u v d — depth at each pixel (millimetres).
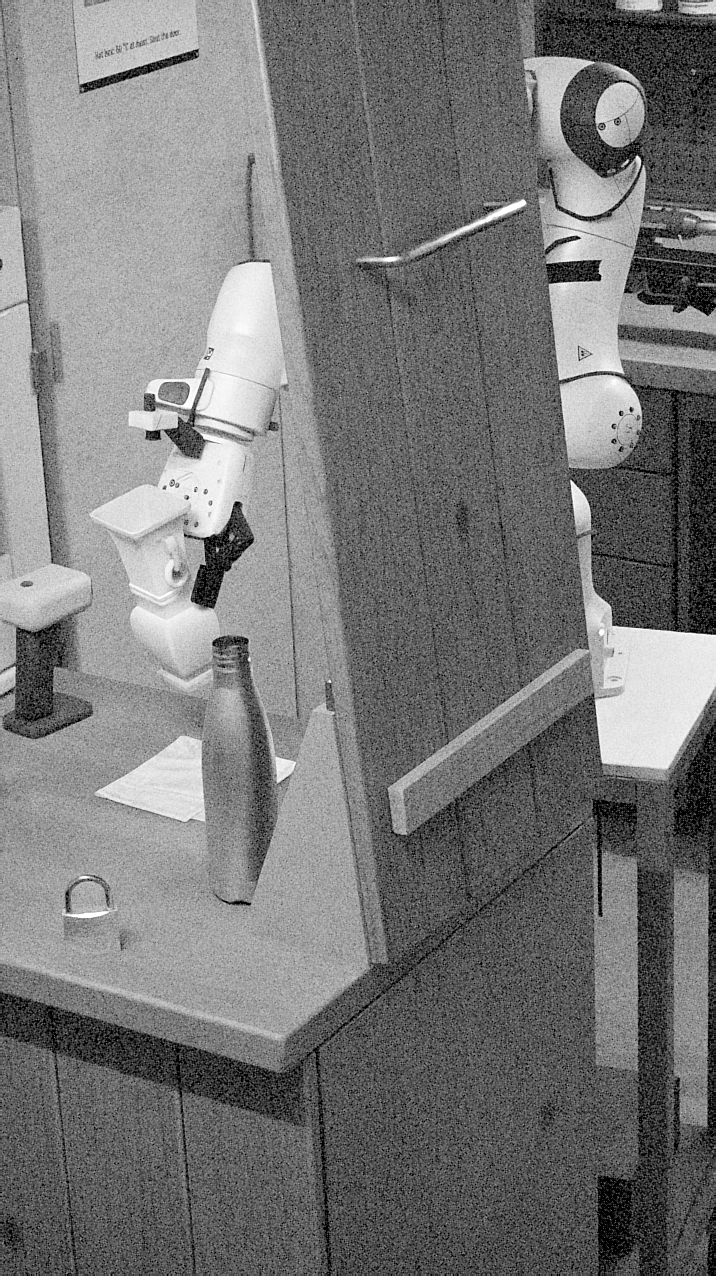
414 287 2410
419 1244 2651
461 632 2518
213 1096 2483
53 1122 2609
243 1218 2518
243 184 4368
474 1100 2701
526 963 2750
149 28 4088
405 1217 2616
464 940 2625
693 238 4760
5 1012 2591
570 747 2711
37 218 3947
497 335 2536
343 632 2355
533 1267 2887
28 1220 2678
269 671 4677
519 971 2739
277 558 4638
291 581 4693
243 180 4366
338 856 2450
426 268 2424
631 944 4459
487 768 2544
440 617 2485
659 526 4558
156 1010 2432
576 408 2966
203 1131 2506
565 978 2835
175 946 2522
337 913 2474
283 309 2270
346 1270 2533
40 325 4013
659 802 2980
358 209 2326
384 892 2437
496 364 2538
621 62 4929
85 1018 2537
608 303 3014
